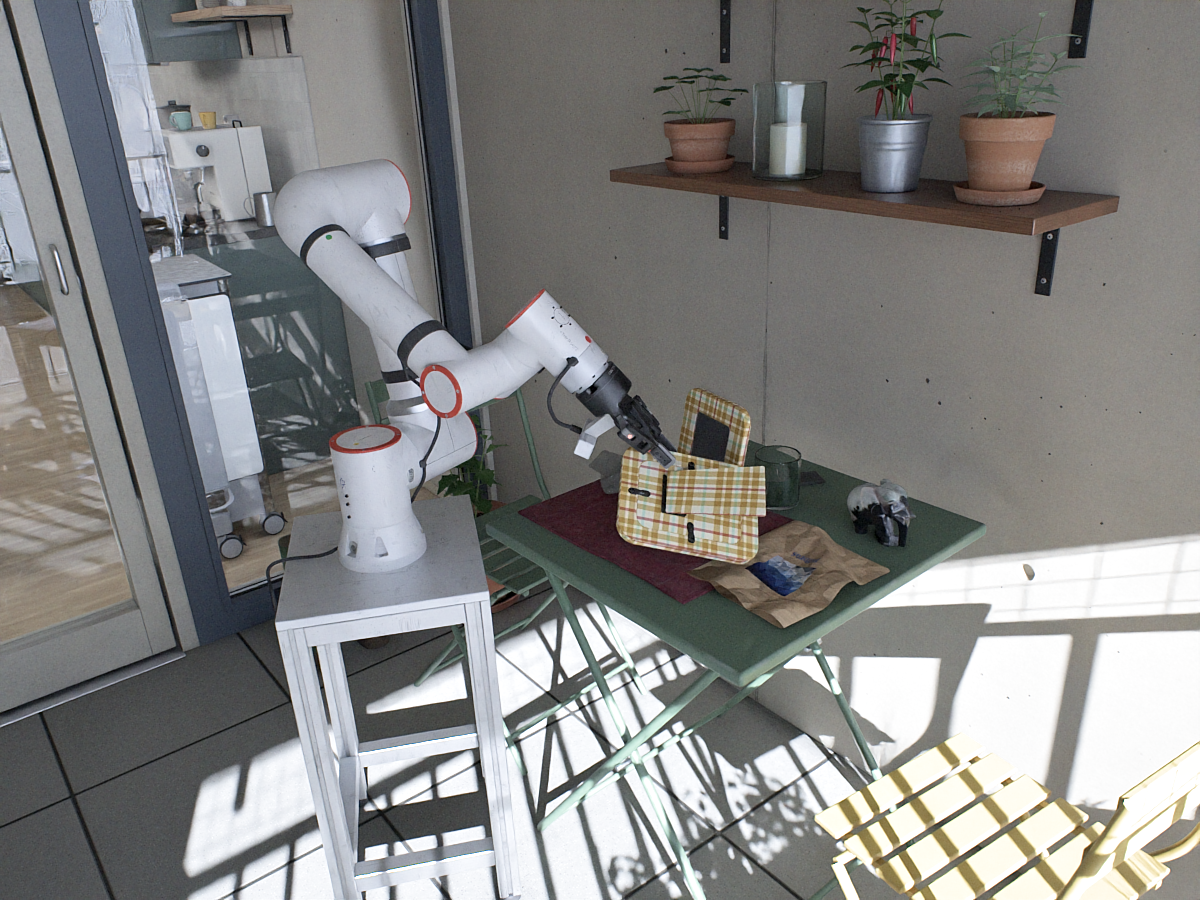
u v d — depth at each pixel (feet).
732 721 7.343
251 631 8.786
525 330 4.452
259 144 11.444
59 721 7.709
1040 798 4.484
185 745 7.372
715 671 4.199
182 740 7.427
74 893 6.107
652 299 7.156
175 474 8.002
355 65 9.848
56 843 6.505
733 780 6.765
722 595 4.648
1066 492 4.960
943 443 5.474
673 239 6.784
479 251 8.946
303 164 11.569
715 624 4.428
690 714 7.441
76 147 6.872
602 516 5.444
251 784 6.946
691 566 4.891
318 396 12.104
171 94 14.900
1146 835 3.199
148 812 6.734
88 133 6.892
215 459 9.490
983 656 5.679
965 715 5.916
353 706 7.717
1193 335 4.263
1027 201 4.215
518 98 7.771
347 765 6.419
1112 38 4.180
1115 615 4.939
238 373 9.415
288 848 6.372
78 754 7.332
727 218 6.293
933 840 4.279
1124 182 4.309
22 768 7.214
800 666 7.014
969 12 4.646
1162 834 5.083
